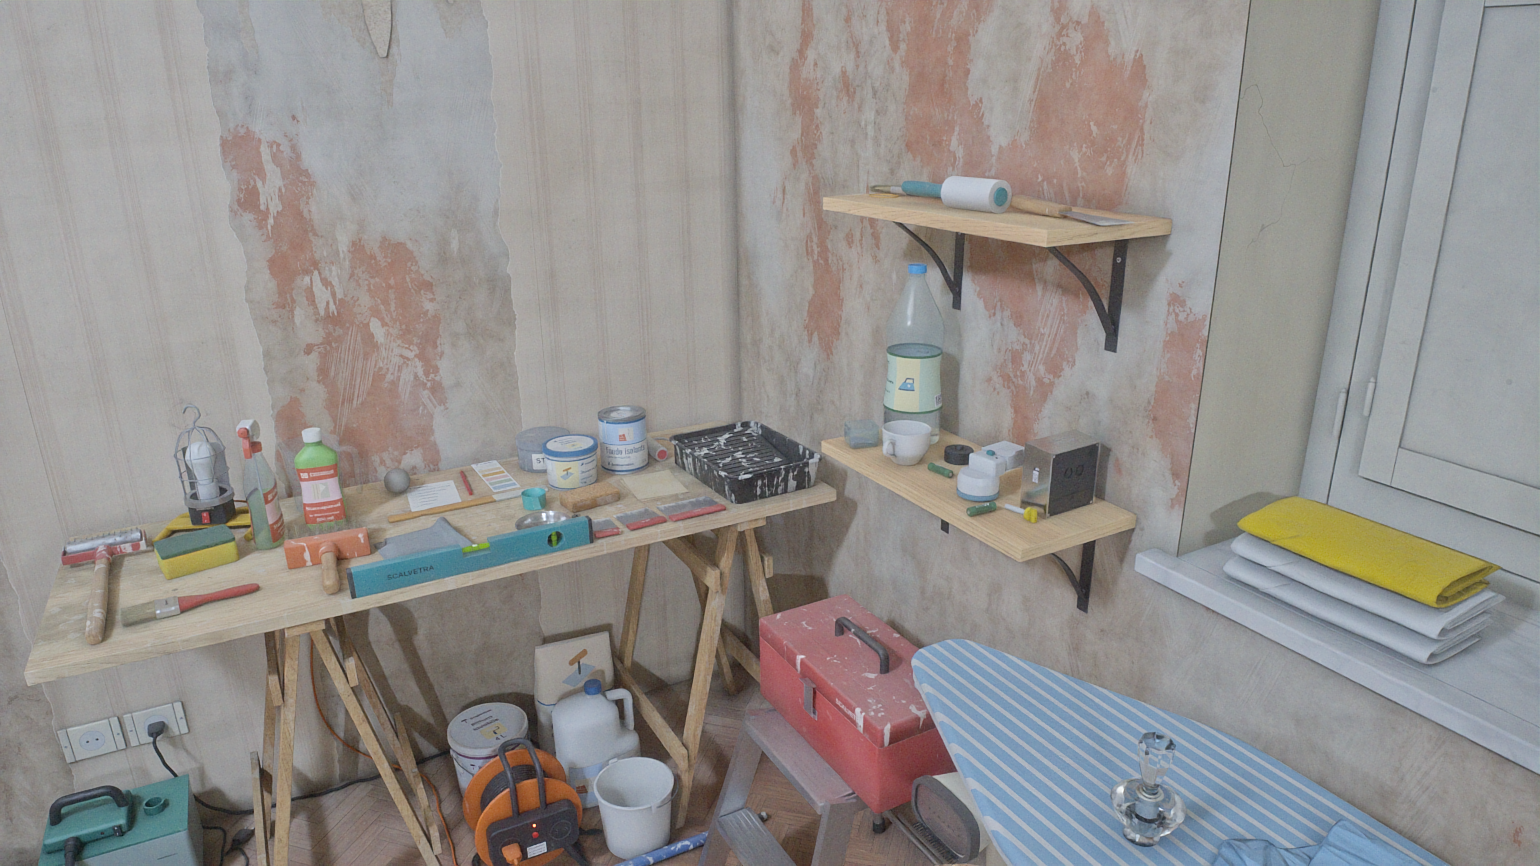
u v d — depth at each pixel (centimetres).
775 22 216.3
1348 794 123.5
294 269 203.5
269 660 176.1
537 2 211.4
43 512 193.3
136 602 166.9
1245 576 131.8
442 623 242.5
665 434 248.9
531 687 260.0
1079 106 144.4
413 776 211.1
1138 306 141.2
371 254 210.0
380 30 197.9
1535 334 118.7
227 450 207.1
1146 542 147.3
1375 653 116.5
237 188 194.0
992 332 170.4
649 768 225.3
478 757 225.8
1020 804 104.9
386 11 197.5
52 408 189.0
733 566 280.7
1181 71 127.9
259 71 189.9
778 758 178.1
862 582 224.2
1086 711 120.7
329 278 207.3
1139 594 150.3
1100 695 123.8
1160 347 138.9
